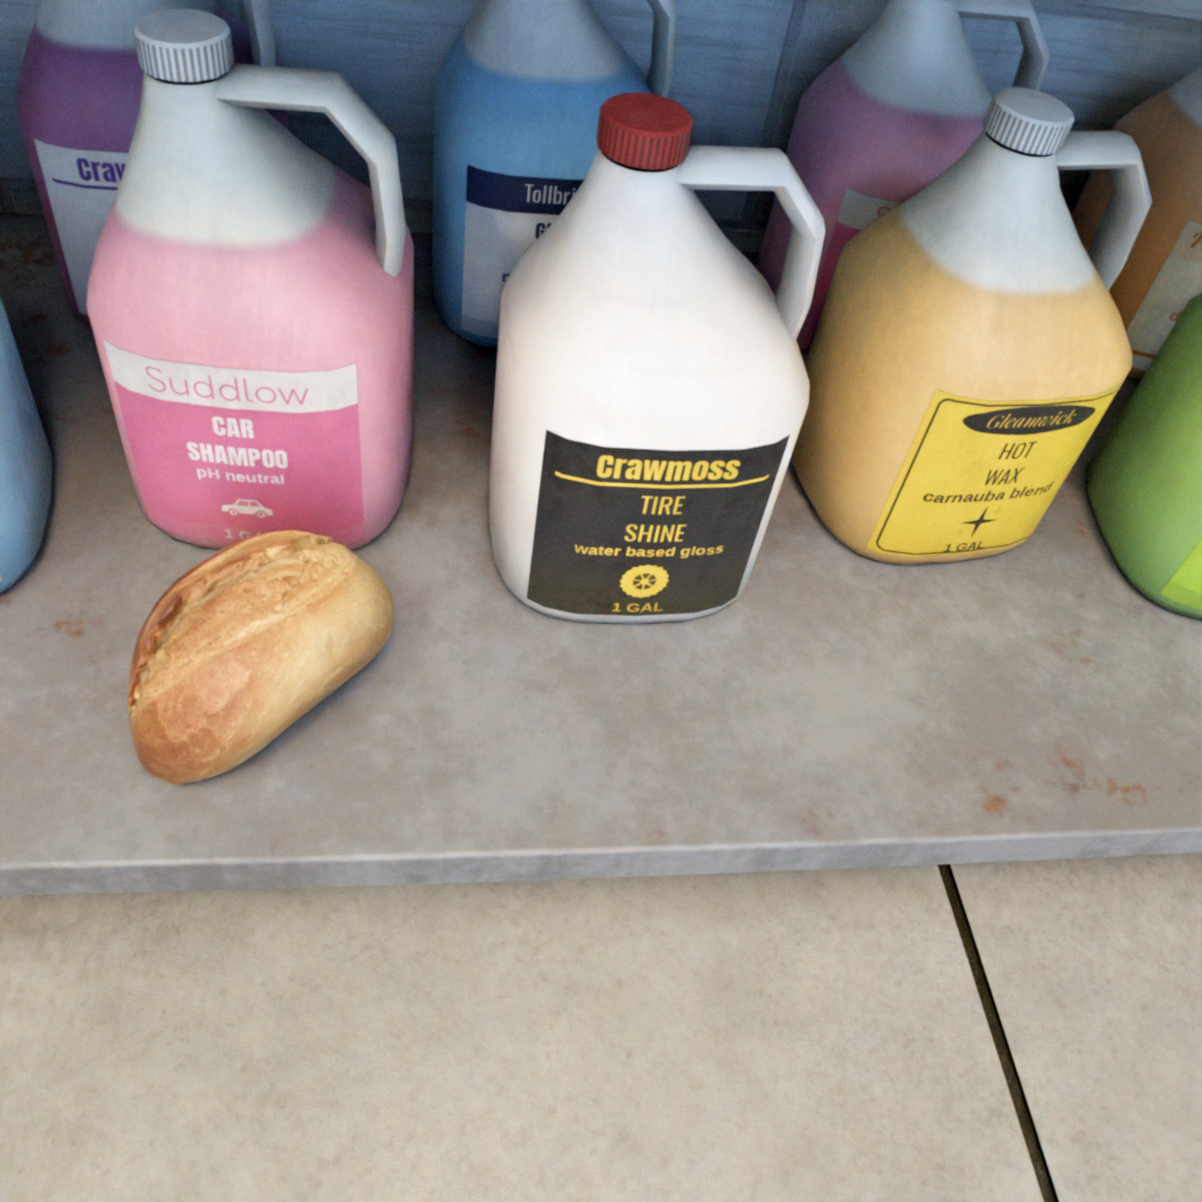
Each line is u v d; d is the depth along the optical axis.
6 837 0.490
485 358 0.766
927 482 0.619
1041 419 0.593
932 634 0.647
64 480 0.639
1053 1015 0.709
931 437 0.595
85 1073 0.611
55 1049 0.617
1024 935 0.745
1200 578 0.652
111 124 0.619
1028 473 0.628
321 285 0.510
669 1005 0.682
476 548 0.645
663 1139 0.629
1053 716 0.617
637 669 0.601
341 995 0.659
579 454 0.515
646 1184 0.611
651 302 0.490
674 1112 0.639
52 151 0.628
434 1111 0.623
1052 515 0.734
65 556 0.601
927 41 0.678
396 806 0.527
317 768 0.535
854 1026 0.688
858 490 0.646
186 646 0.487
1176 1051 0.702
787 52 0.819
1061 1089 0.677
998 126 0.529
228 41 0.473
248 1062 0.627
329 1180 0.592
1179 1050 0.703
